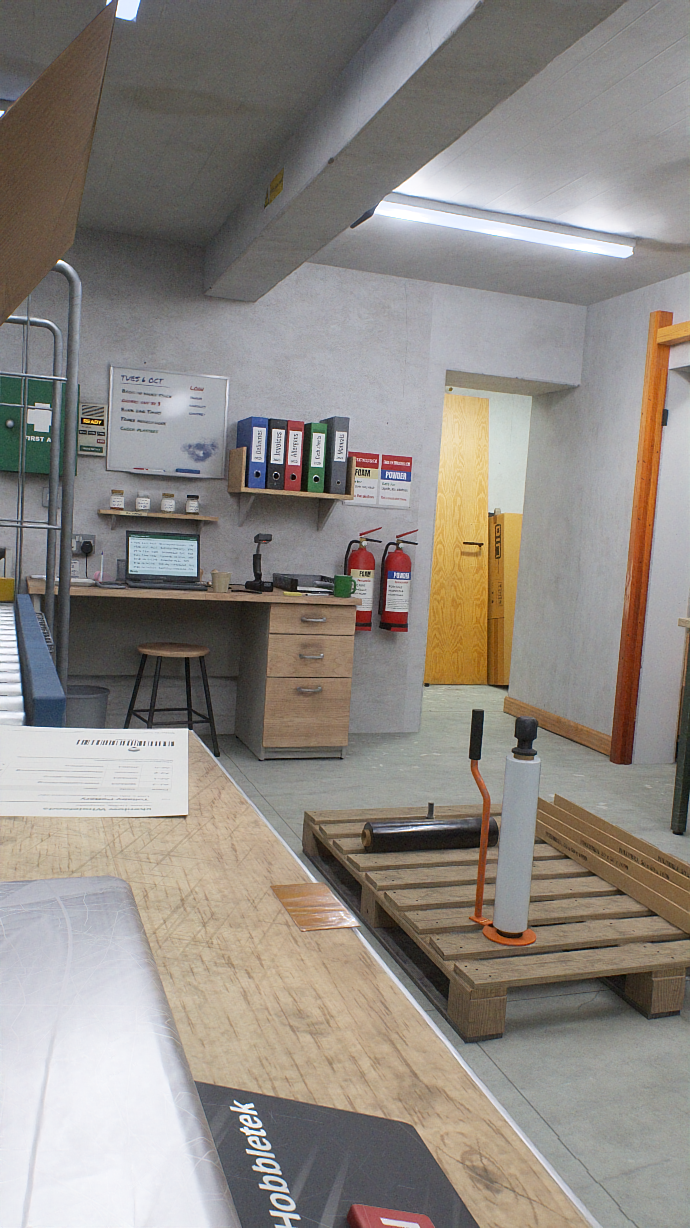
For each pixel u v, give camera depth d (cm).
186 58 265.4
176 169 351.3
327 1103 26.9
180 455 454.2
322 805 367.4
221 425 458.9
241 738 460.8
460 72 216.7
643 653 464.2
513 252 427.5
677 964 218.5
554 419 544.5
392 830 277.6
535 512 561.1
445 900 245.2
